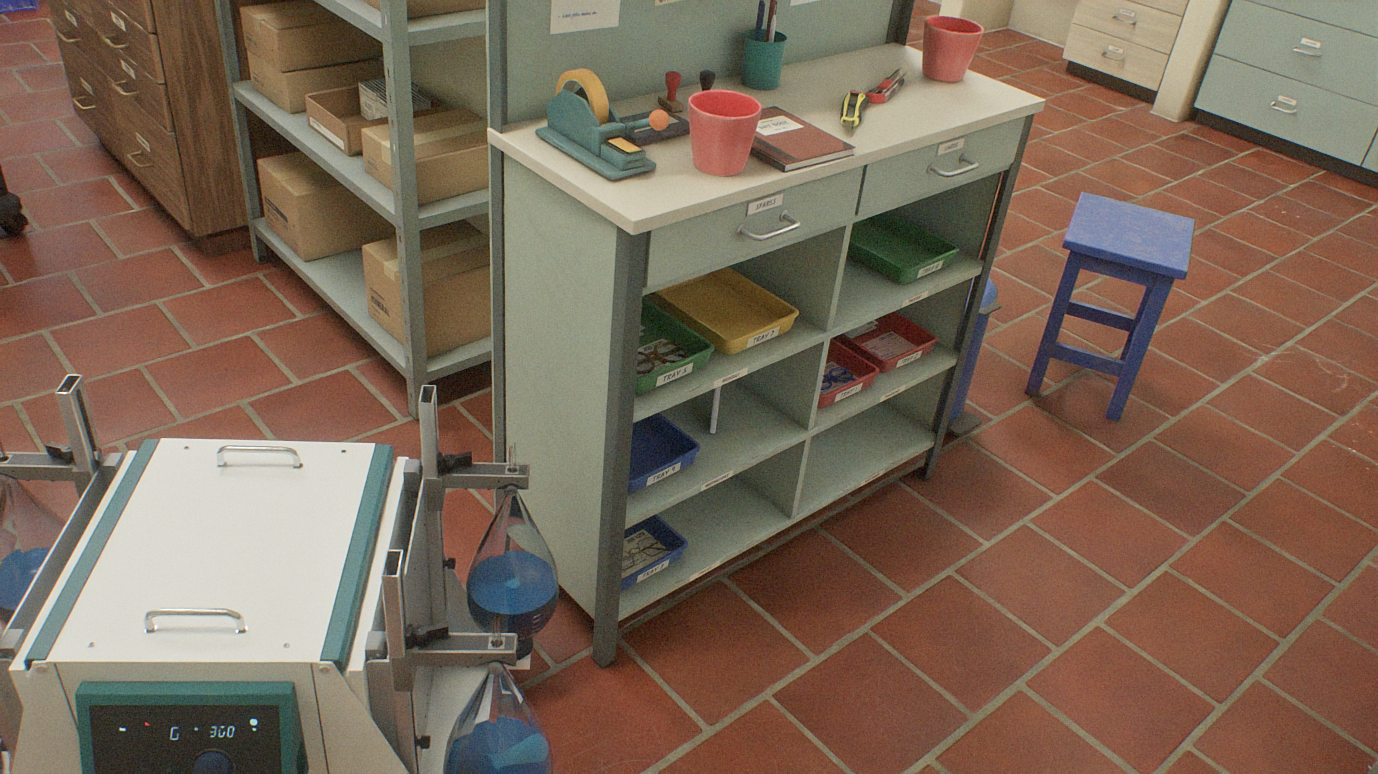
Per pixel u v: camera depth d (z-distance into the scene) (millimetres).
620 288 1531
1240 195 4059
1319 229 3866
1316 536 2458
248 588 1411
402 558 1312
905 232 2238
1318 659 2146
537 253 1682
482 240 2599
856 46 2137
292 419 2476
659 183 1551
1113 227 2645
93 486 1584
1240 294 3400
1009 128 1978
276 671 1329
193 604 1381
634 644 2022
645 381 1701
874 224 2287
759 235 1595
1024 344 3035
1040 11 5463
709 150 1561
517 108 1679
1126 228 2647
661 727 1876
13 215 2948
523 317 1781
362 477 1607
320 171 2827
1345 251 3733
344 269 2805
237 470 1595
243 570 1436
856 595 2177
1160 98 4690
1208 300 3352
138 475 1566
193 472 1583
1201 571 2327
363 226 2873
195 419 2445
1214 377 2980
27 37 4281
